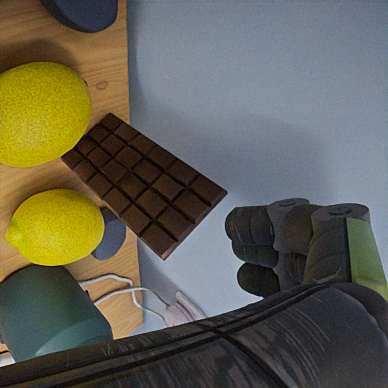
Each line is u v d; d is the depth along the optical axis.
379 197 0.200
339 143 0.206
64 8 0.207
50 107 0.199
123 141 0.295
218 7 0.226
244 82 0.241
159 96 0.325
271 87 0.226
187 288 0.477
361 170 0.202
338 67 0.183
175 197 0.247
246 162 0.278
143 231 0.239
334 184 0.222
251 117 0.252
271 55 0.214
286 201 0.092
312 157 0.227
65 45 0.246
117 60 0.292
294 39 0.196
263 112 0.241
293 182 0.249
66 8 0.208
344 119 0.196
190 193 0.244
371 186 0.201
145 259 0.549
